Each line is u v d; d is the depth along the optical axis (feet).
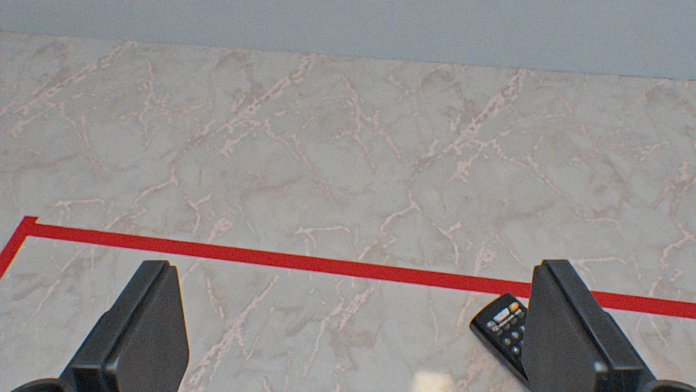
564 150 2.217
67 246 2.024
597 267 1.884
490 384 1.655
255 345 1.760
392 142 2.281
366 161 2.222
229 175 2.205
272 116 2.404
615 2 2.218
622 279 1.853
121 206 2.130
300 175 2.190
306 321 1.804
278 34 2.609
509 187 2.112
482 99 2.418
